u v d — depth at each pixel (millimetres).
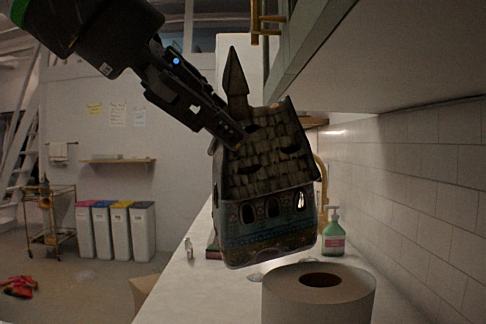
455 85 430
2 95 9101
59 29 225
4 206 4347
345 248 1172
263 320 312
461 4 167
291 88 574
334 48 314
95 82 3899
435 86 459
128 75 3894
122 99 3918
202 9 6929
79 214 3560
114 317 2333
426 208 674
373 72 409
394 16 212
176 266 1004
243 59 2661
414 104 693
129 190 4009
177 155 3974
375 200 992
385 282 843
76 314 2293
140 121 3940
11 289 2502
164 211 4029
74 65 3866
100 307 2469
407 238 762
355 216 1183
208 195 4012
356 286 298
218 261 1060
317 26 255
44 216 4039
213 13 7166
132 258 3744
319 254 1118
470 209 506
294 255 1115
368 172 1057
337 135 1431
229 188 331
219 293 818
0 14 5418
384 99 652
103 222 3569
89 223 3587
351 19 229
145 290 2437
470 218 504
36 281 2552
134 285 2237
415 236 720
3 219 4618
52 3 210
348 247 1182
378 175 970
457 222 547
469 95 496
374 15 216
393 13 206
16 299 2344
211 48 9027
